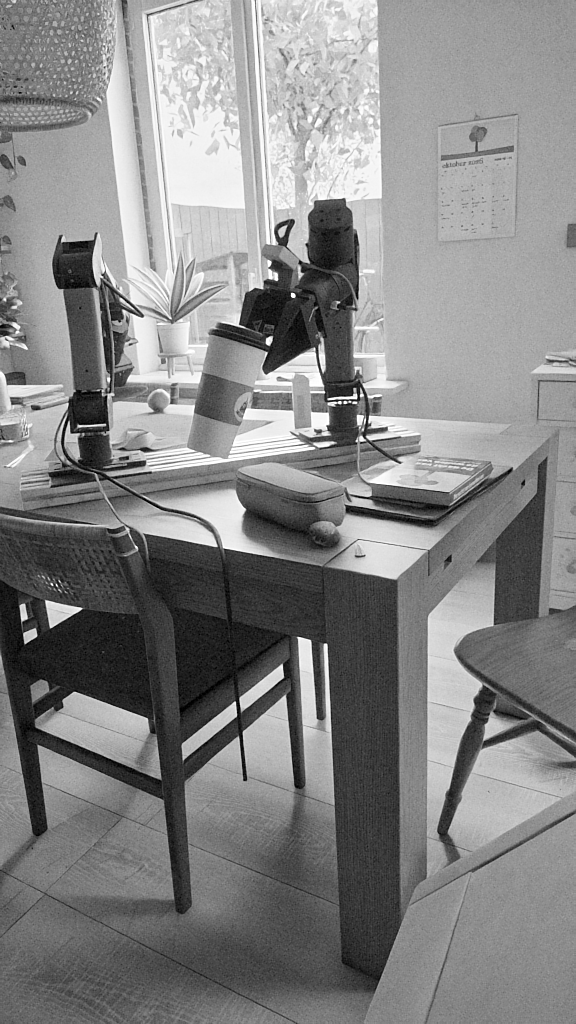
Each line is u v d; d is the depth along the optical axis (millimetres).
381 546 1065
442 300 2898
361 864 1145
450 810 1485
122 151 3506
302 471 1221
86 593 1212
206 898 1396
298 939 1297
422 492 1188
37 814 1570
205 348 3745
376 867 1129
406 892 1143
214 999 1196
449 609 2498
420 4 2607
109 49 1747
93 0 1638
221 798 1664
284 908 1363
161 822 1601
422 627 1056
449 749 1782
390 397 3135
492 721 1879
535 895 451
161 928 1336
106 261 3675
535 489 1664
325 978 1221
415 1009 459
